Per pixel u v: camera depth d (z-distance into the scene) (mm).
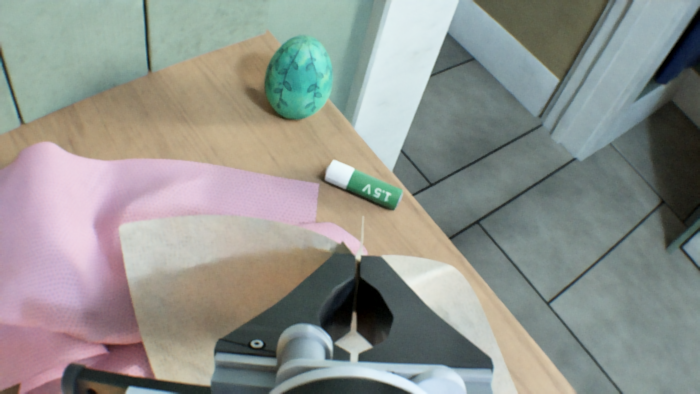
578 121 1561
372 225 370
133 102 389
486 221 1431
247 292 297
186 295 289
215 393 164
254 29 441
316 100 380
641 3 1237
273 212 359
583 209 1518
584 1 1402
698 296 1426
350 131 411
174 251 281
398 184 392
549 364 336
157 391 162
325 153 395
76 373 163
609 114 1473
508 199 1487
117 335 273
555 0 1475
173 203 342
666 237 1525
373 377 142
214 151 379
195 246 282
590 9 1398
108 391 163
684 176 1690
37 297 265
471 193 1473
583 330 1302
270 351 175
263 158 383
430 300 296
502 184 1511
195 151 376
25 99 344
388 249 362
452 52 1782
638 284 1410
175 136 379
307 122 408
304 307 202
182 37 399
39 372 259
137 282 277
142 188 342
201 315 293
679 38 1401
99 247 317
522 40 1630
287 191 370
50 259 277
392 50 574
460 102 1657
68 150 356
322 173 385
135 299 276
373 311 223
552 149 1625
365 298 227
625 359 1275
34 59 327
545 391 325
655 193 1616
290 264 274
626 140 1722
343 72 585
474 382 170
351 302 231
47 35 321
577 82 1509
